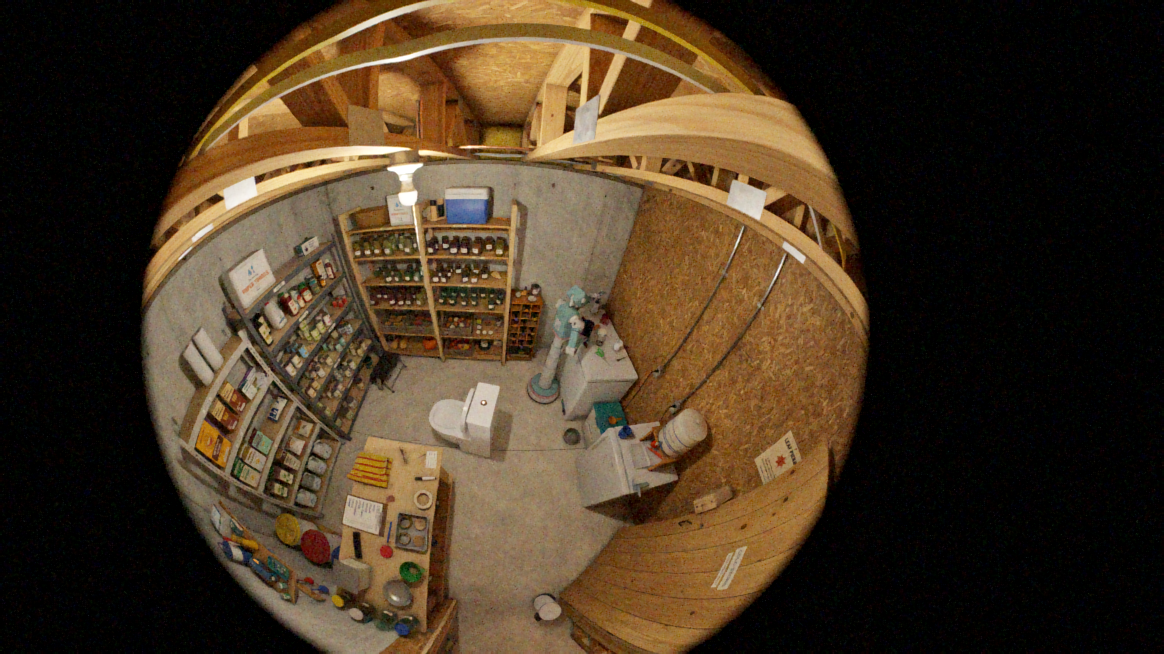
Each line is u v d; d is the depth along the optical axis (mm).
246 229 795
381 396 2382
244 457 638
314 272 1616
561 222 1990
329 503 1342
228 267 701
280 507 902
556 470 1895
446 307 2303
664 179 593
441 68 420
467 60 380
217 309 643
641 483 1050
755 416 628
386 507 918
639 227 1840
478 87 641
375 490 981
